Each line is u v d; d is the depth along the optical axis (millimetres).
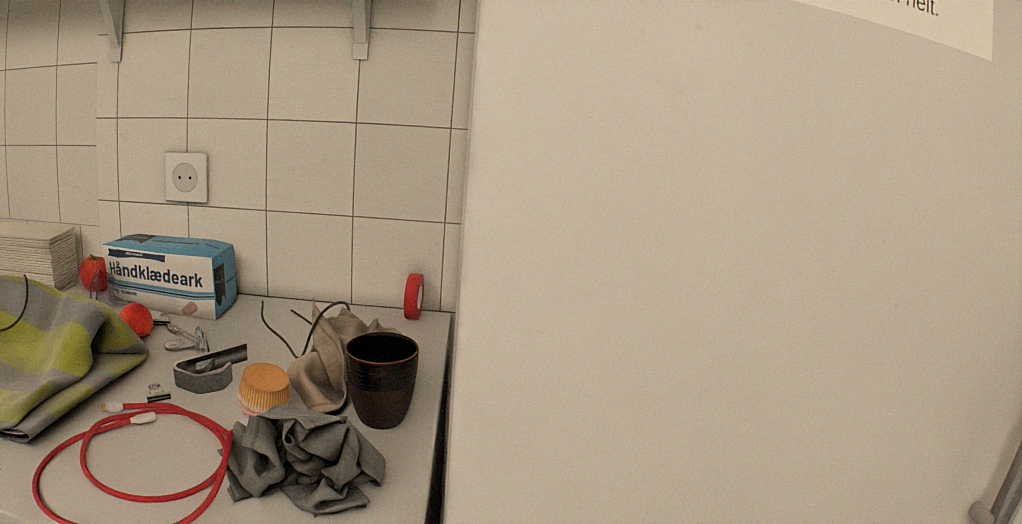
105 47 937
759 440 433
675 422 427
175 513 496
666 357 413
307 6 931
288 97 968
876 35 356
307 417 551
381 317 1013
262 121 978
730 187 384
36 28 921
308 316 988
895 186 382
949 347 416
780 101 369
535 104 371
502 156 379
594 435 428
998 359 421
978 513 451
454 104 974
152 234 1025
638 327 407
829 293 403
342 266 1040
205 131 980
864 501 454
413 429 699
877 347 414
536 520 448
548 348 411
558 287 400
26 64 938
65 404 583
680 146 377
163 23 931
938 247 394
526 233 391
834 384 422
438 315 1042
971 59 356
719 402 423
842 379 421
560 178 382
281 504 539
